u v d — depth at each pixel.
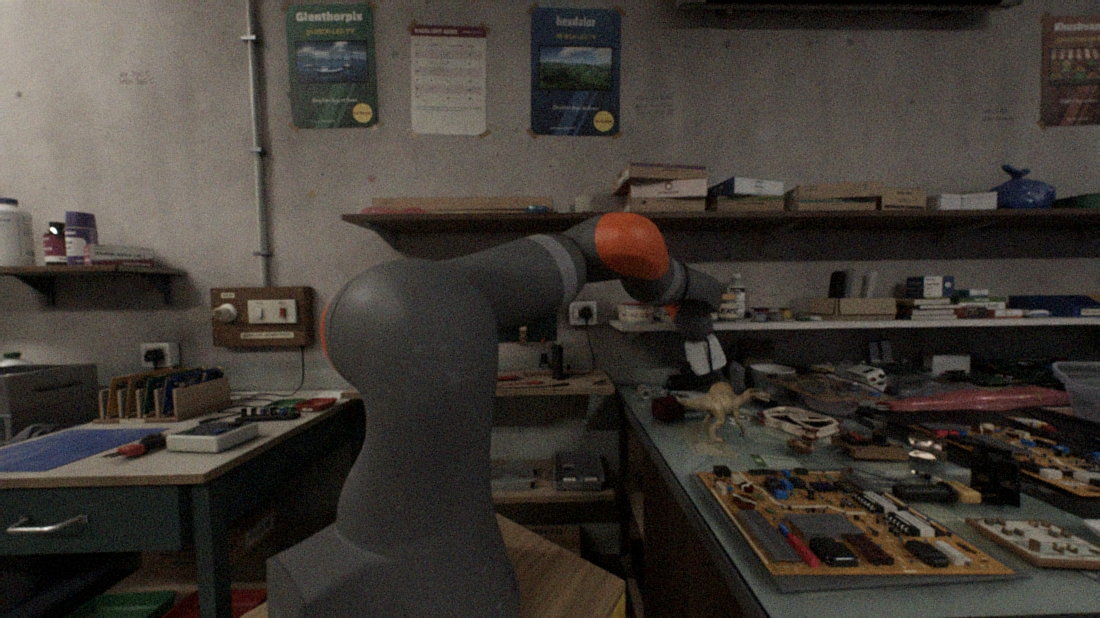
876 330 1.310
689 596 0.617
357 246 1.251
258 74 1.216
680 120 1.258
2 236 1.079
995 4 1.179
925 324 1.054
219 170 1.228
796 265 1.292
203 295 1.246
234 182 1.231
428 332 0.302
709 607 0.535
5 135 1.206
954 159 1.288
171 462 0.712
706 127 1.261
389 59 1.225
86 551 0.679
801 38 1.255
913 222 1.177
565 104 1.244
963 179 1.292
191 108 1.216
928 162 1.286
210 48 1.209
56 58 1.199
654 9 1.238
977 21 1.267
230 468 0.719
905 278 1.304
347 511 0.332
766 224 1.178
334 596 0.291
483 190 1.252
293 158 1.232
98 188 1.221
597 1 1.232
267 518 1.166
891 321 1.051
